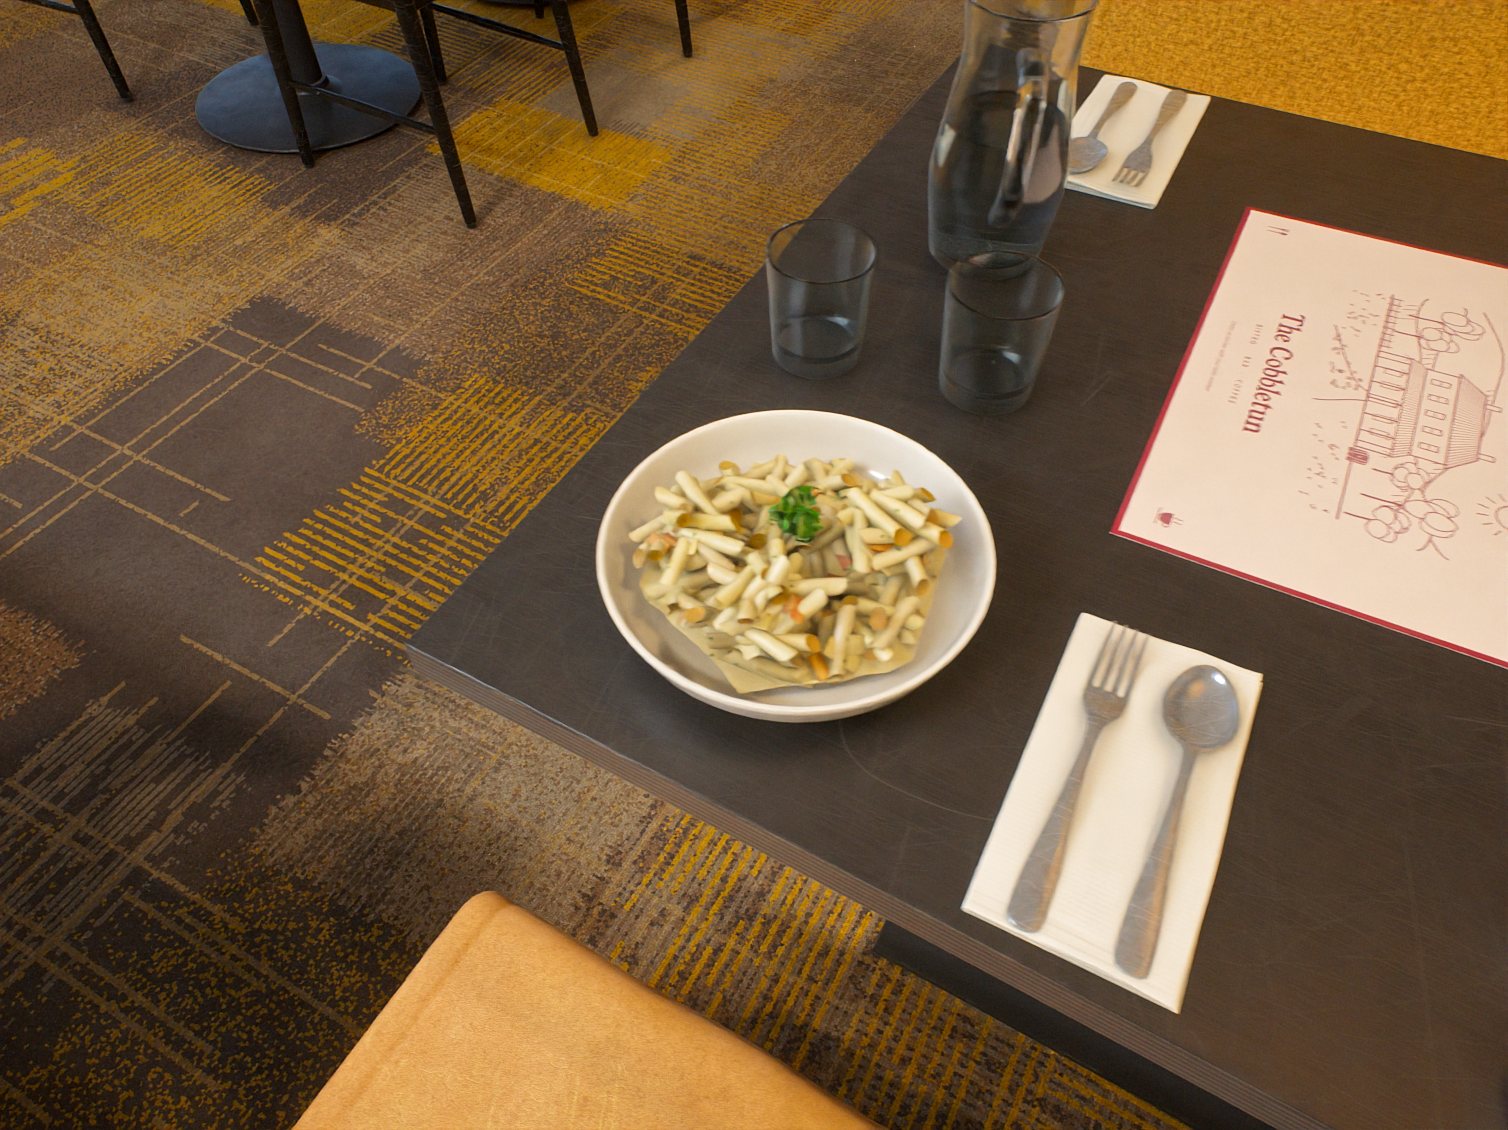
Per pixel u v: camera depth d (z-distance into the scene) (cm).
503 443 181.2
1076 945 51.9
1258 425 75.8
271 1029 121.2
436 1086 76.7
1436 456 73.8
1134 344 81.7
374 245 217.6
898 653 60.0
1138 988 50.6
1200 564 67.9
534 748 143.8
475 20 239.3
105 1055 119.7
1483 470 73.0
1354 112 145.4
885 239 90.6
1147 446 74.5
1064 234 91.0
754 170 236.1
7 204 225.5
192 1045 120.2
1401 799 57.5
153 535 167.9
